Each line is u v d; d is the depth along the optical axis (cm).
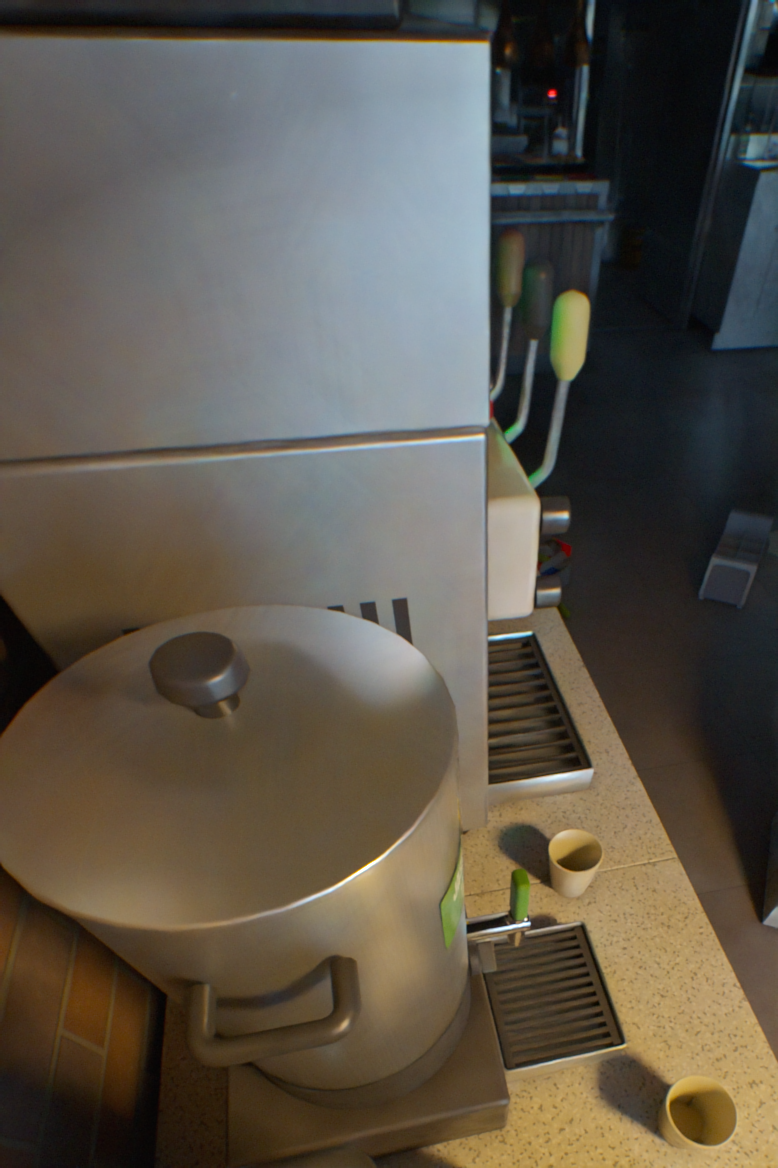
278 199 31.9
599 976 70.8
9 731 28.5
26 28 26.4
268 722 26.8
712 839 202.6
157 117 28.9
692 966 75.7
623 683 246.7
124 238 31.9
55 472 39.6
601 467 354.8
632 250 585.2
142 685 28.1
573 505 328.9
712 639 263.9
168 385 37.2
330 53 28.5
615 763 95.0
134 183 30.4
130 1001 67.9
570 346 49.6
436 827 29.0
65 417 37.4
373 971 32.1
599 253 392.4
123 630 49.2
